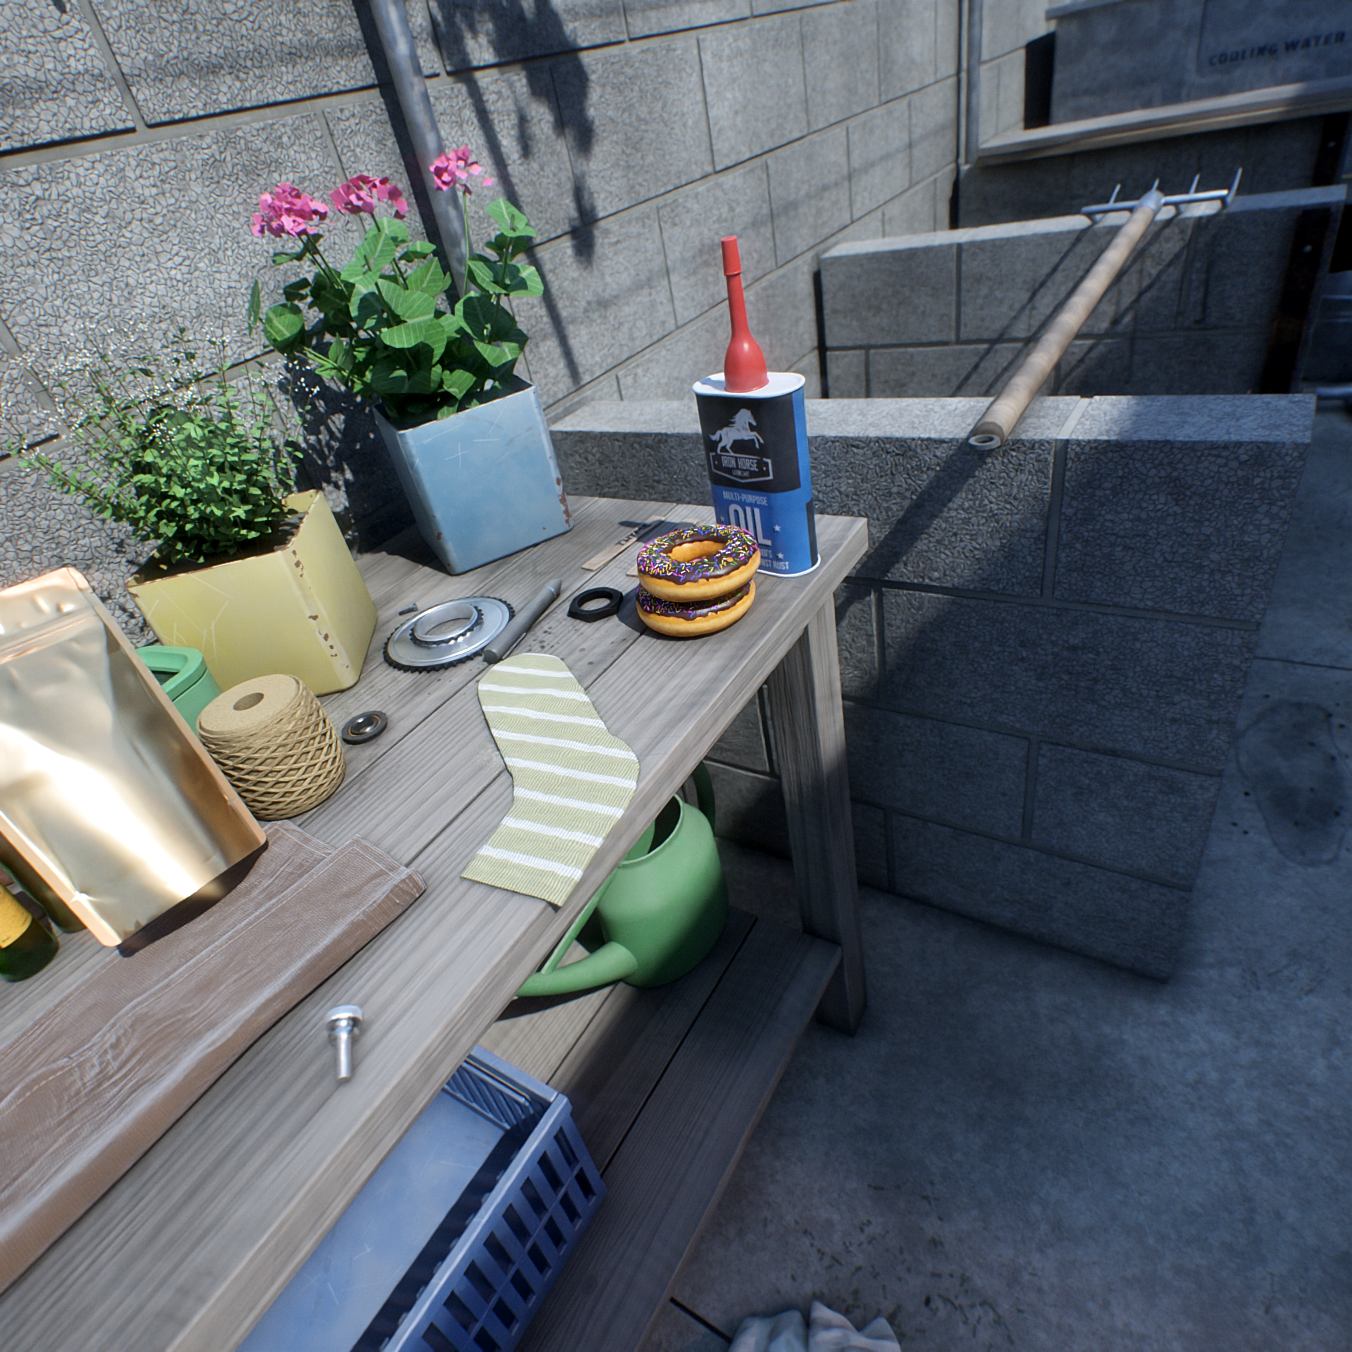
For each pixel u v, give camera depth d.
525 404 0.845
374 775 0.639
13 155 0.698
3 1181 0.422
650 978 1.101
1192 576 0.863
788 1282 1.011
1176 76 2.652
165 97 0.778
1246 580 0.838
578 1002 1.122
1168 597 0.888
